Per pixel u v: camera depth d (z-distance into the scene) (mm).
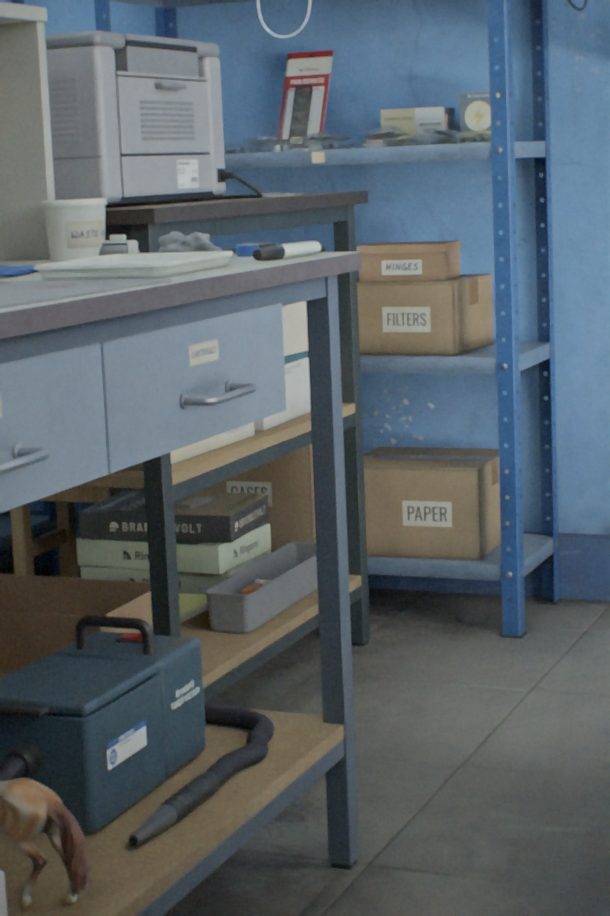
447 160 3564
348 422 3242
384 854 2331
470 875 2250
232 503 3264
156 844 1868
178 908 2185
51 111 2542
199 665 2120
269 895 2214
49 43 2525
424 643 3354
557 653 3247
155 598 2592
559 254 3531
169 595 2583
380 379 3726
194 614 3071
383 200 3656
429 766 2666
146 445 1727
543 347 3472
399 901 2179
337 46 3638
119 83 2557
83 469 1614
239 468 2803
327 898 2197
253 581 3138
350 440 3285
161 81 2677
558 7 3448
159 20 3742
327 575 2220
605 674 3101
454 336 3346
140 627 2053
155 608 2595
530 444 3622
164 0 3745
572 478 3599
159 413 1751
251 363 1953
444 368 3331
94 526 3240
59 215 2246
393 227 3657
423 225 3632
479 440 3663
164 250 2052
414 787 2578
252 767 2099
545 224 3510
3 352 1486
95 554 3254
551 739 2766
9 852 1861
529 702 2959
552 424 3542
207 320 1847
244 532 3225
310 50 3662
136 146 2609
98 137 2521
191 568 3172
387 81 3609
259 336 1971
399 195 3641
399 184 3637
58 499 3749
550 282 3500
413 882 2235
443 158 3263
